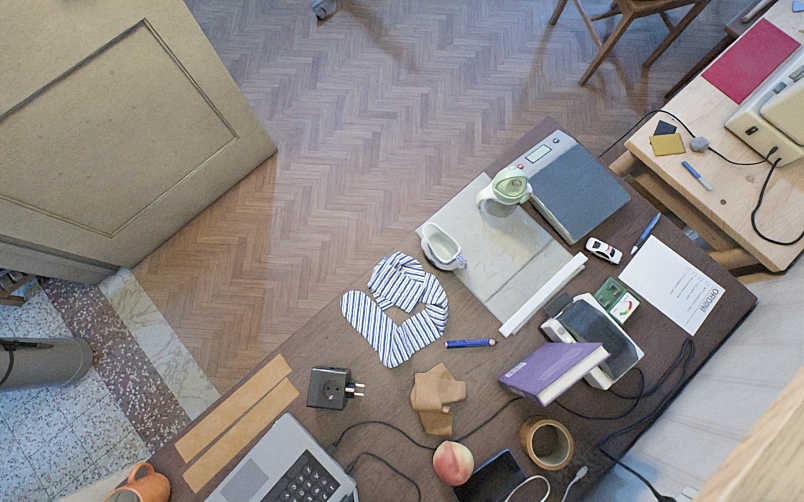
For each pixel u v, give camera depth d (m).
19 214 1.091
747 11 1.429
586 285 0.854
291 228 1.673
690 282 0.853
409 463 0.767
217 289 1.608
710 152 0.933
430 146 1.767
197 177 1.508
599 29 1.923
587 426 0.781
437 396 0.750
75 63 0.916
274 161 1.755
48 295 1.608
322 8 1.902
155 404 1.496
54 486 1.427
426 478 0.760
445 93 1.838
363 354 0.821
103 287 1.615
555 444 0.773
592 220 0.850
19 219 1.102
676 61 1.871
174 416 1.484
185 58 1.108
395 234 1.662
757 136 0.898
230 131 1.468
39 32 0.824
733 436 0.620
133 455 1.451
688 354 0.815
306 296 1.597
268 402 0.798
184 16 1.019
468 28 1.932
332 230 1.669
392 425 0.782
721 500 0.298
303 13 1.965
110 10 0.888
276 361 0.818
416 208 1.691
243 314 1.581
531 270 0.861
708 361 0.820
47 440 1.467
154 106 1.160
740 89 0.975
